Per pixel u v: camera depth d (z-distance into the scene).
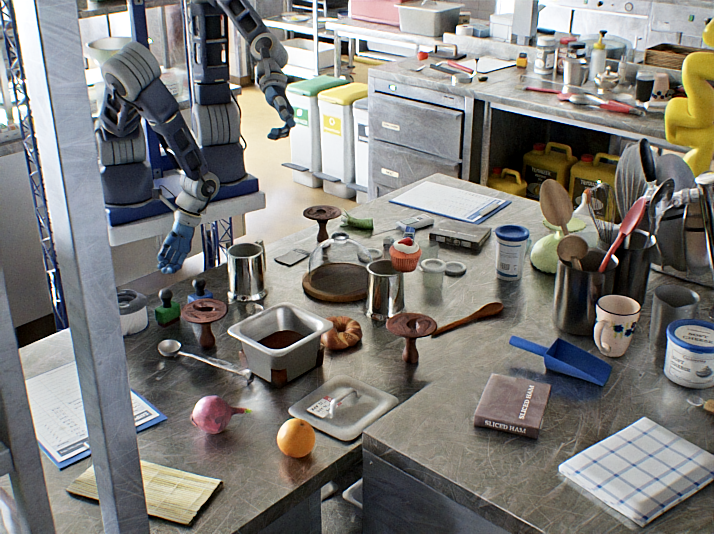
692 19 5.934
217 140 2.278
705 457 1.465
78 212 1.018
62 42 0.939
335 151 4.914
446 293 2.143
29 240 3.288
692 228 2.047
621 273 1.912
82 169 1.005
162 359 1.870
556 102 3.629
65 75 0.953
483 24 5.122
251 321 1.824
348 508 2.318
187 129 1.915
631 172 2.142
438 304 2.091
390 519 1.589
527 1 4.232
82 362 1.122
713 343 1.656
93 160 1.012
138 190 2.169
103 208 1.043
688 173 2.190
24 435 1.097
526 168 4.224
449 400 1.643
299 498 1.510
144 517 1.255
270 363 1.745
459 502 1.440
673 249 2.101
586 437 1.539
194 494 1.465
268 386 1.775
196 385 1.779
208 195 2.022
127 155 2.133
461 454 1.497
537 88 3.799
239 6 2.050
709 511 1.367
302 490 1.509
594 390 1.672
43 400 1.724
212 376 1.810
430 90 3.993
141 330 1.972
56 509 1.447
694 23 5.942
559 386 1.684
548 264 2.224
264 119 6.475
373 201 2.701
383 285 1.981
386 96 4.159
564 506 1.378
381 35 4.941
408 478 1.513
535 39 4.718
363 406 1.703
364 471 1.595
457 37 4.533
